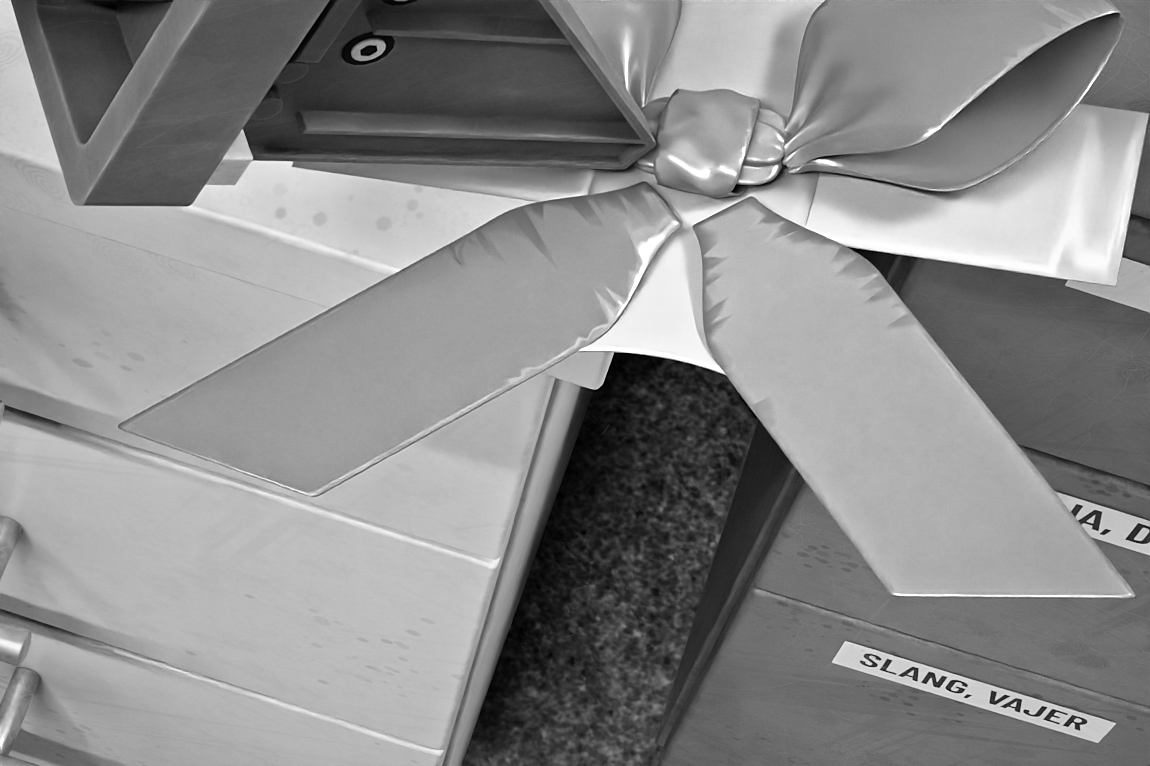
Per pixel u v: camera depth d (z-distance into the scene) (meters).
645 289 0.479
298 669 0.878
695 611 1.381
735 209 0.482
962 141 0.483
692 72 0.502
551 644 1.364
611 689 1.357
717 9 0.509
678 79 0.501
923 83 0.467
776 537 1.018
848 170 0.478
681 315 0.475
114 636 0.901
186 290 0.673
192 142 0.411
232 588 0.834
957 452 0.456
